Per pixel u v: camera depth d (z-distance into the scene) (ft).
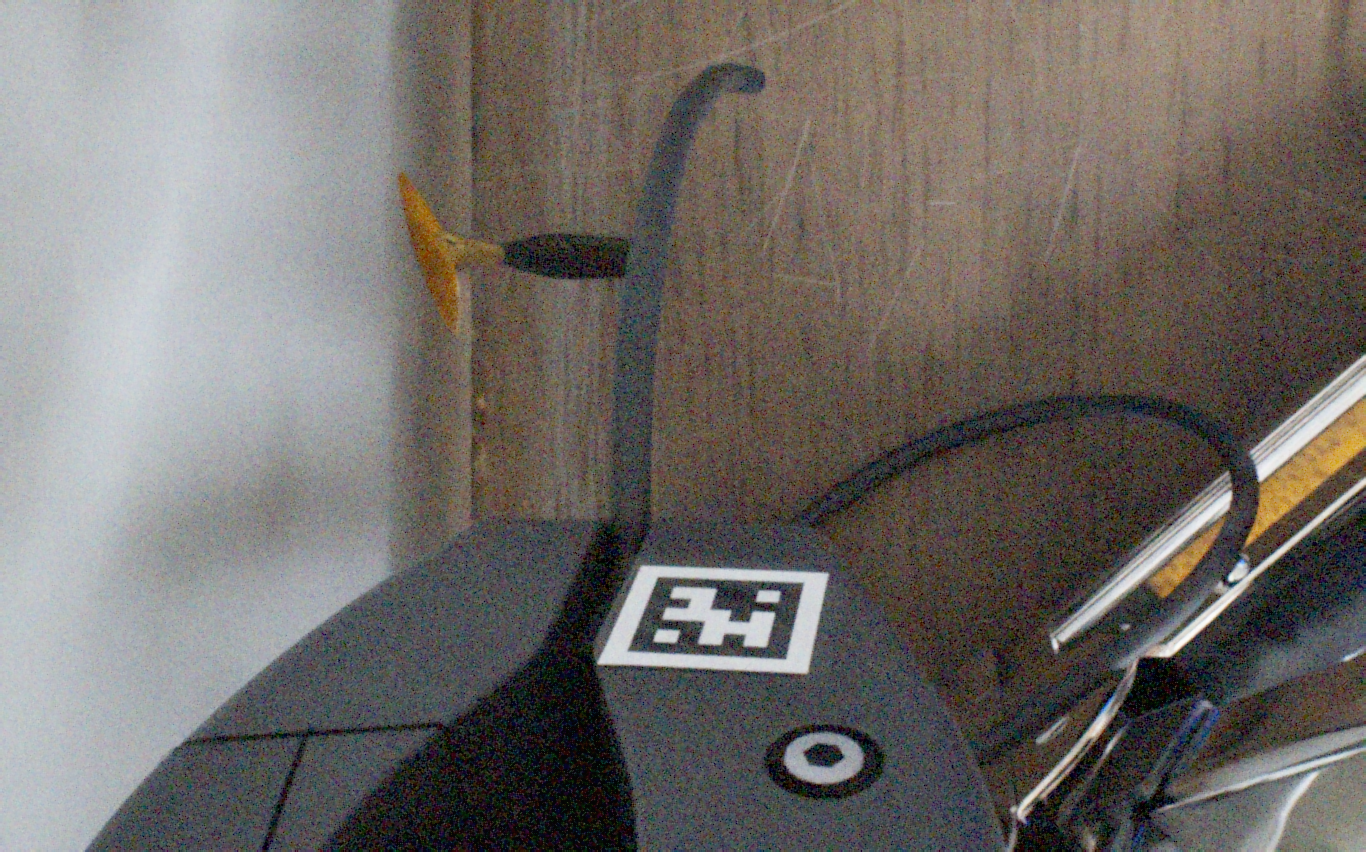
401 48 1.077
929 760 0.370
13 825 0.662
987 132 0.968
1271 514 0.890
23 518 0.661
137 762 0.759
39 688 0.677
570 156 1.014
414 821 0.394
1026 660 0.893
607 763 0.507
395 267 1.077
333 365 0.977
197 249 0.801
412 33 1.098
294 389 0.921
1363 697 0.541
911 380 0.988
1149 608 0.904
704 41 0.993
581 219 1.016
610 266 0.917
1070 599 0.937
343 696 0.411
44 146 0.669
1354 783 0.538
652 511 1.024
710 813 0.358
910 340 0.986
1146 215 0.956
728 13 0.989
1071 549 0.980
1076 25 0.954
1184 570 0.900
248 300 0.859
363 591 1.037
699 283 1.006
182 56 0.782
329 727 0.399
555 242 0.808
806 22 0.981
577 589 0.467
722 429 1.012
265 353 0.882
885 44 0.974
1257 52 0.937
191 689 0.809
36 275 0.665
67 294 0.688
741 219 0.998
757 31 0.987
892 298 0.986
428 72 1.132
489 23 1.016
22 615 0.663
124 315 0.735
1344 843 0.556
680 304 1.010
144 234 0.750
